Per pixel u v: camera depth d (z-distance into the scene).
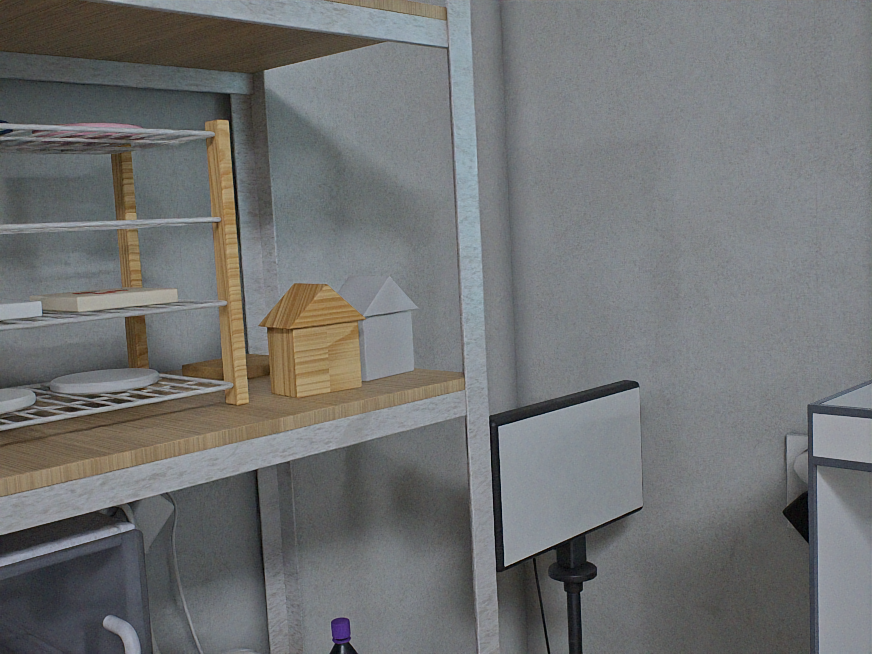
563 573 1.205
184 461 0.723
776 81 1.223
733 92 1.263
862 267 1.177
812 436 0.779
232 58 1.045
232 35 0.924
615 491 1.266
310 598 1.276
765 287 1.263
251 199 1.165
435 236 1.418
